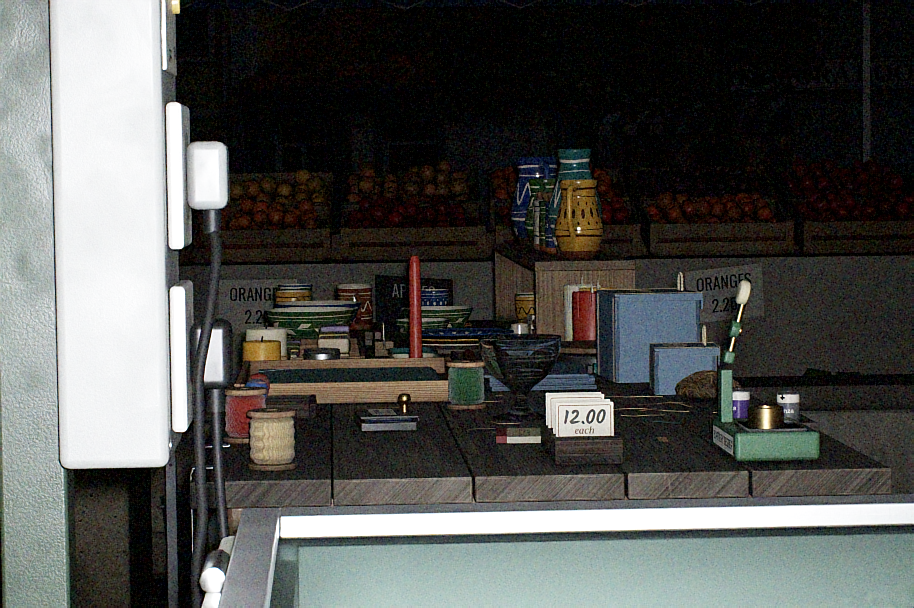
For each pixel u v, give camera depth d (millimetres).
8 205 1369
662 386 3237
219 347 1372
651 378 3306
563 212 4504
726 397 2556
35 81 1366
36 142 1368
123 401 1327
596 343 3886
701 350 3230
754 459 2462
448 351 4490
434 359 3563
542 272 4422
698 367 3235
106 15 1315
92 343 1324
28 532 1380
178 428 1350
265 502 2391
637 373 3426
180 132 1342
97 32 1315
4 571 1381
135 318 1325
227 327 1375
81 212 1320
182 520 6132
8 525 1379
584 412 2521
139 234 1323
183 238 1346
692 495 2418
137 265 1323
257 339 3823
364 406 3139
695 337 3434
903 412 6580
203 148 1366
